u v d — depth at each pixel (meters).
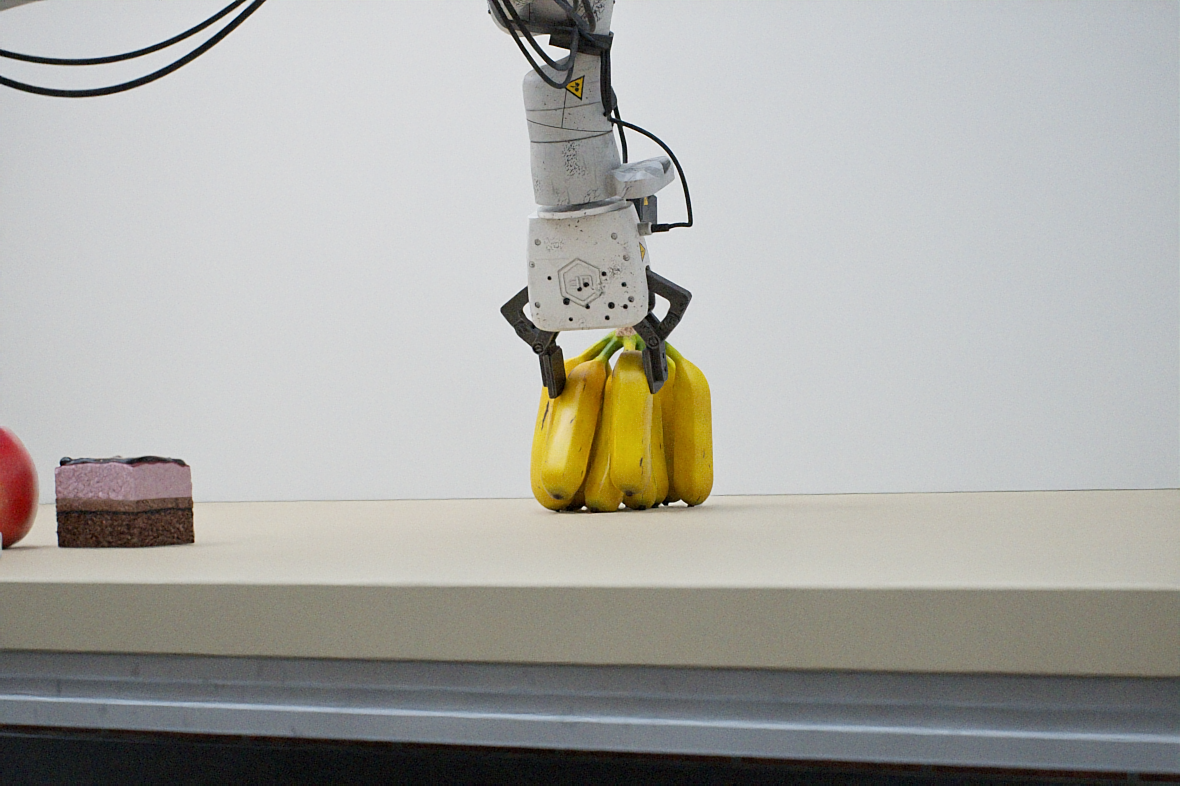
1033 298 1.910
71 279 2.374
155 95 2.333
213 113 2.299
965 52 1.944
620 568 0.771
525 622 0.702
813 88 2.006
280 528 1.327
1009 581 0.645
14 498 1.070
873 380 1.971
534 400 2.121
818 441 1.992
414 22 2.195
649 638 0.683
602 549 0.930
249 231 2.274
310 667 0.749
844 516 1.313
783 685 0.673
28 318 2.398
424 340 2.177
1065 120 1.902
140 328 2.331
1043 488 1.900
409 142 2.193
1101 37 1.891
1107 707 0.630
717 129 2.046
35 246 2.397
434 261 2.175
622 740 0.697
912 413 1.954
